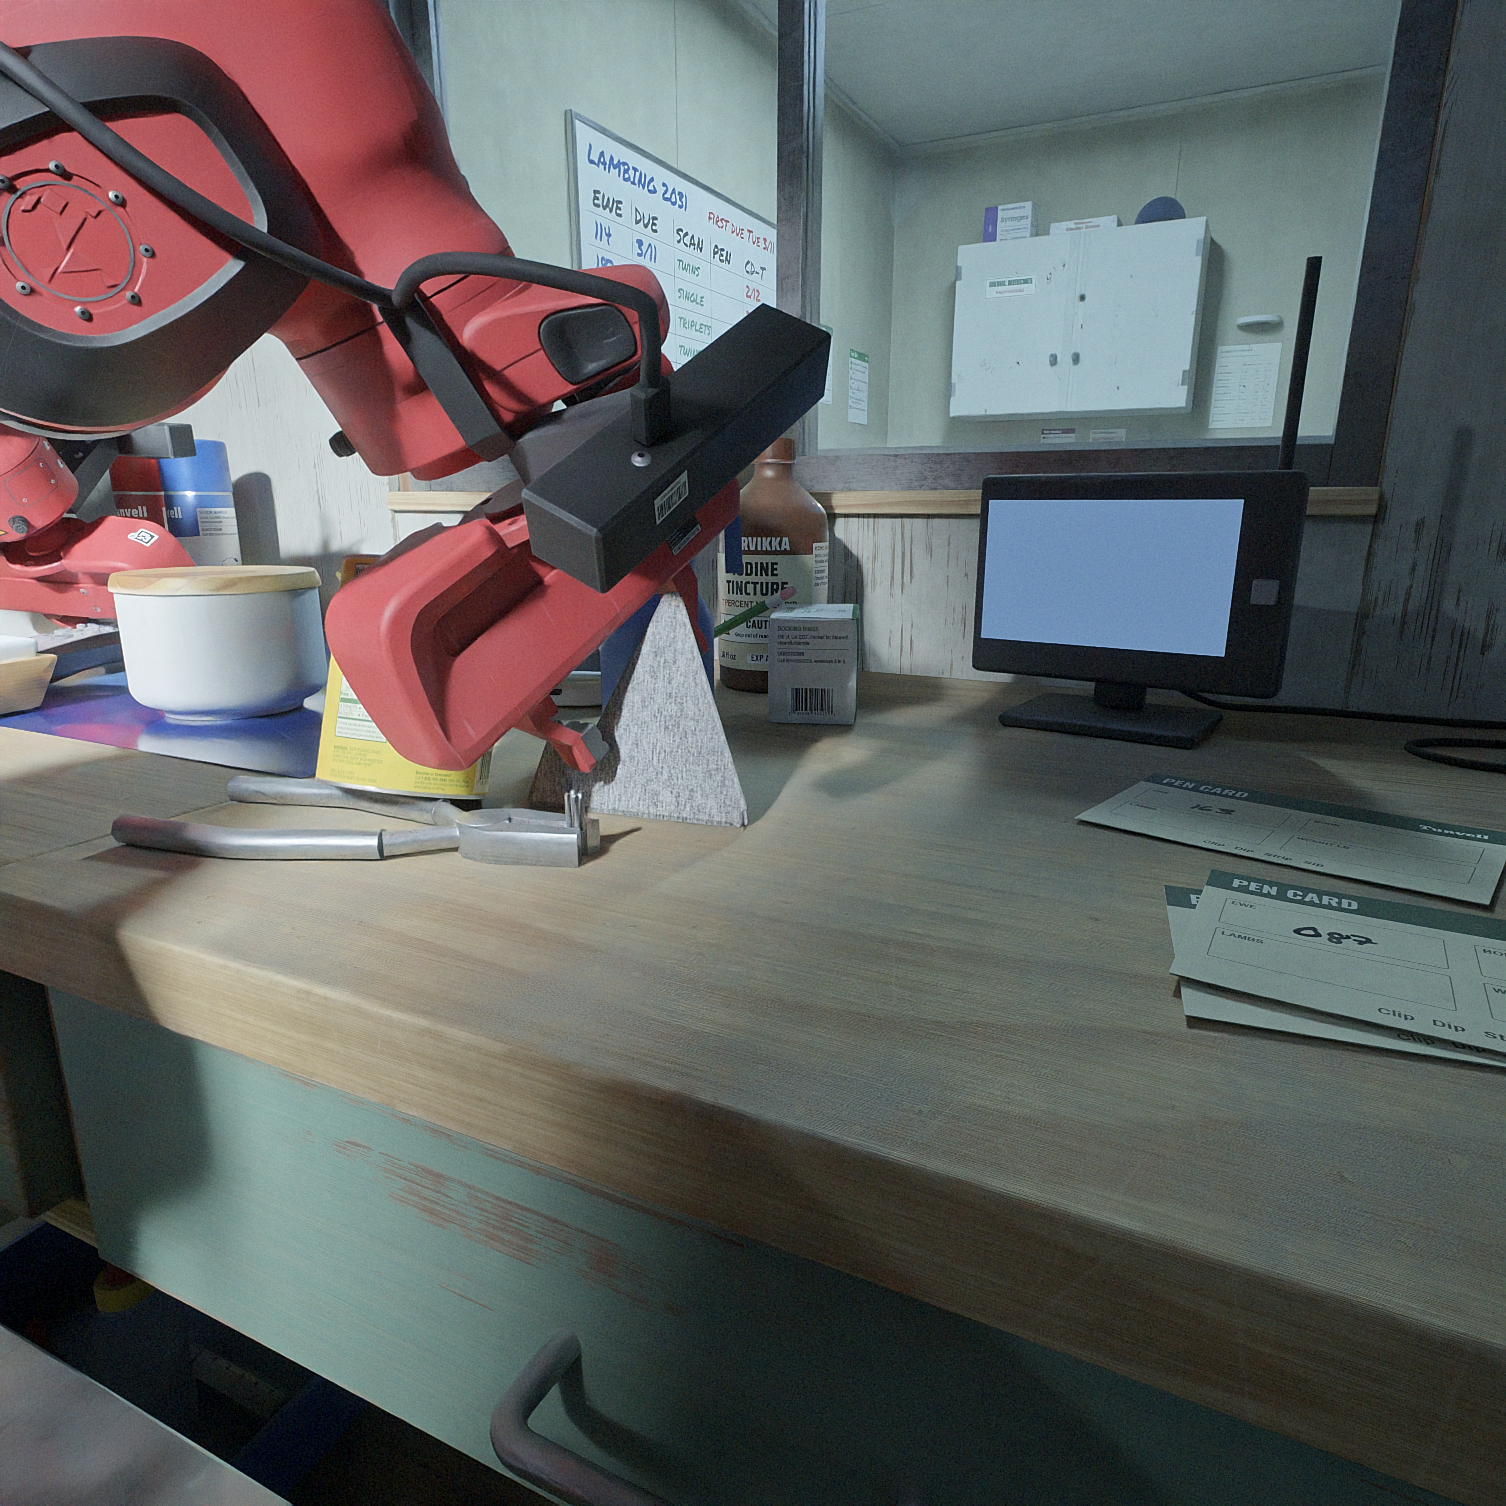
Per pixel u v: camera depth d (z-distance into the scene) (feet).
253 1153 1.162
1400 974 0.985
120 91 0.851
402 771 1.401
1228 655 1.928
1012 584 2.140
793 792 1.625
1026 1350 0.748
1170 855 1.339
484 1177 0.986
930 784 1.673
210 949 1.057
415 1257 1.066
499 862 1.297
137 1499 0.921
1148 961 1.030
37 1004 1.439
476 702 1.260
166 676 2.047
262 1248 1.199
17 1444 0.975
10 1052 1.415
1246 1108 0.782
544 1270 0.977
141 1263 1.342
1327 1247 0.638
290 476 3.662
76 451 2.609
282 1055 1.025
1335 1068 0.838
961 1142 0.739
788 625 2.067
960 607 2.654
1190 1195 0.684
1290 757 1.853
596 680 2.250
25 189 0.838
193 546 3.393
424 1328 1.088
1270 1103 0.789
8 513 2.326
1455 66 1.977
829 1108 0.780
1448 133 2.003
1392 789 1.649
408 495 3.387
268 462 3.696
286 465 3.658
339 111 0.976
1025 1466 0.773
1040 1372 0.747
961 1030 0.895
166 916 1.140
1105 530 2.008
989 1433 0.781
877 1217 0.734
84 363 0.897
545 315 1.111
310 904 1.173
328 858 1.301
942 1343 0.782
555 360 1.132
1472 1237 0.649
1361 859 1.321
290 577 2.122
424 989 0.969
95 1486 0.933
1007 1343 0.755
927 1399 0.801
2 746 1.921
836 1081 0.816
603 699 1.917
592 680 2.247
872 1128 0.755
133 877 1.257
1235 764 1.803
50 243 0.857
